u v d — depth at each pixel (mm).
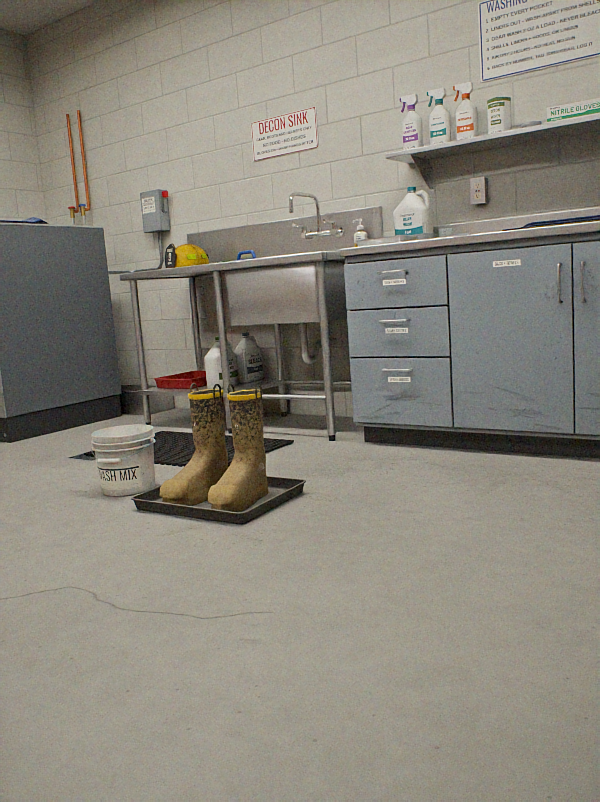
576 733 1101
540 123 3007
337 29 3628
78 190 4984
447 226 3447
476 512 2197
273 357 4230
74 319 4270
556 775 1011
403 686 1271
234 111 4090
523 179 3222
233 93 4073
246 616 1598
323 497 2477
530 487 2414
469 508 2241
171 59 4296
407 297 2981
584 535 1936
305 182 3895
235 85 4055
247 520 2256
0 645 1537
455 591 1648
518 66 3145
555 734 1103
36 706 1288
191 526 2263
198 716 1224
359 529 2122
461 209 3414
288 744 1130
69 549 2126
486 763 1049
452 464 2795
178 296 4595
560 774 1013
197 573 1870
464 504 2285
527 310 2700
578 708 1165
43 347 4095
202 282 4455
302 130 3844
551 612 1508
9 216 4988
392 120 3540
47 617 1663
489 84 3236
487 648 1381
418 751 1089
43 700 1307
